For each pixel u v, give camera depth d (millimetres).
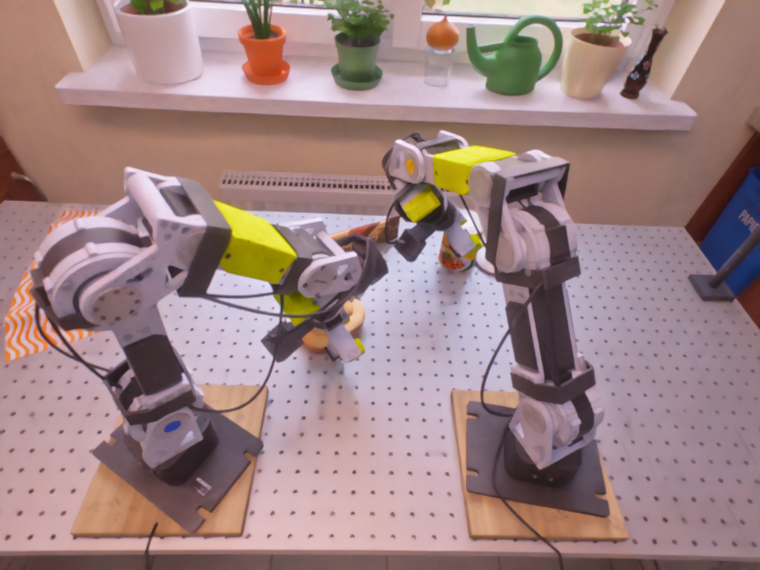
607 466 633
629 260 929
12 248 863
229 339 744
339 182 1161
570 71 1036
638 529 580
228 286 823
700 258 944
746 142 1172
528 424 530
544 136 1148
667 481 627
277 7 1078
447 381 711
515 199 486
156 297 370
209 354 722
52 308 347
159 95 976
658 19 1103
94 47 1053
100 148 1155
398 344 755
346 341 638
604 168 1221
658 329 808
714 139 1164
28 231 893
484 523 559
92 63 1046
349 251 578
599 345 776
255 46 961
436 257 905
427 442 642
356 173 1219
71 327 349
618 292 865
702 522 591
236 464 583
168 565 1165
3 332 731
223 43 1125
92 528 535
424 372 720
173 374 452
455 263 859
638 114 1026
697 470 637
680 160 1207
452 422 665
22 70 1013
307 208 1178
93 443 617
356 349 634
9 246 862
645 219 1355
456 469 618
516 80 1028
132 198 380
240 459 588
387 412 670
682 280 897
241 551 548
